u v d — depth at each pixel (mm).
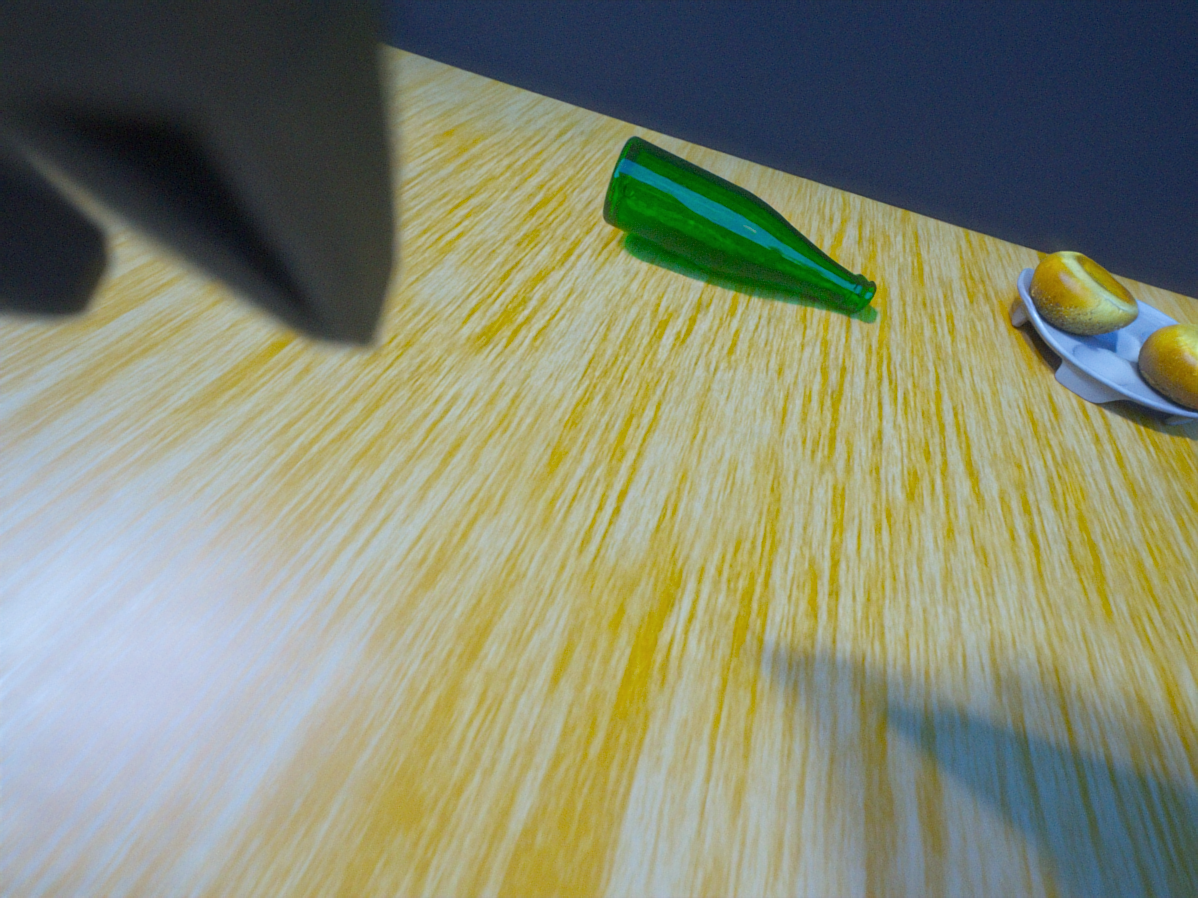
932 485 249
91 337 228
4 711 143
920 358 313
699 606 192
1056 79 346
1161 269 414
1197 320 399
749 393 270
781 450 248
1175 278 415
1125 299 303
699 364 279
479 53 480
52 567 167
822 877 147
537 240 332
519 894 135
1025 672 195
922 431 272
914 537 227
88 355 222
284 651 162
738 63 407
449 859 137
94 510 181
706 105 441
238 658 159
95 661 153
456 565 188
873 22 357
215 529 183
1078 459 277
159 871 128
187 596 168
